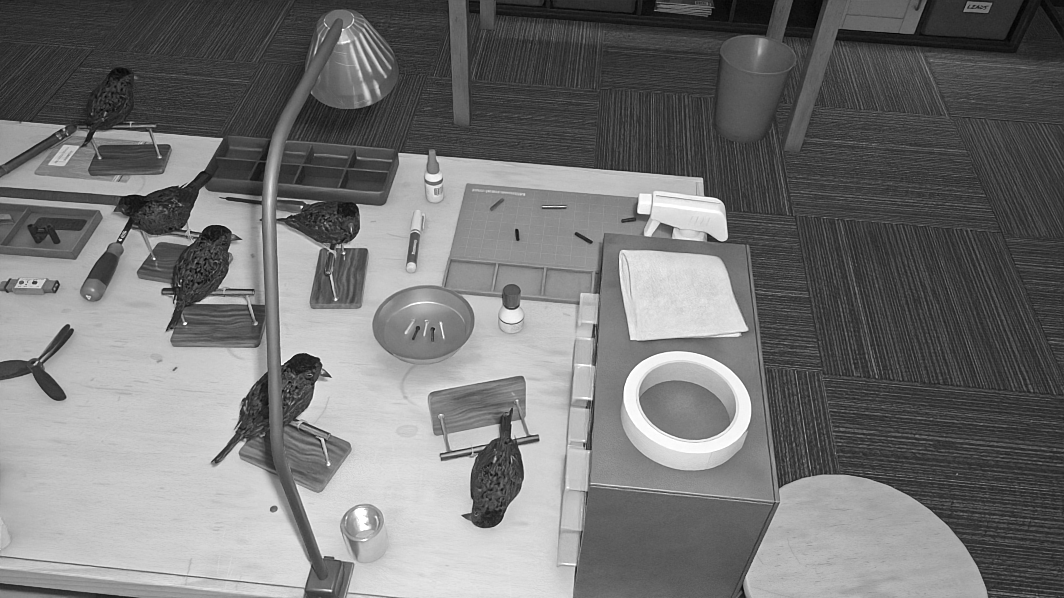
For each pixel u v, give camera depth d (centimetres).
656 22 328.5
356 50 68.5
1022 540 182.2
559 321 105.1
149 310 104.3
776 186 263.7
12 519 84.6
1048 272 240.4
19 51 304.1
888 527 116.0
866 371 213.3
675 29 329.1
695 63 312.3
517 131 279.7
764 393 71.5
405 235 115.1
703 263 79.4
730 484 65.3
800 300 229.8
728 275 79.7
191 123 277.3
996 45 322.3
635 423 66.0
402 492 88.0
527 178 124.4
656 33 326.6
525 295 107.0
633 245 83.7
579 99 293.7
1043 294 234.2
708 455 64.7
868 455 196.0
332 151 125.3
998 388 210.8
